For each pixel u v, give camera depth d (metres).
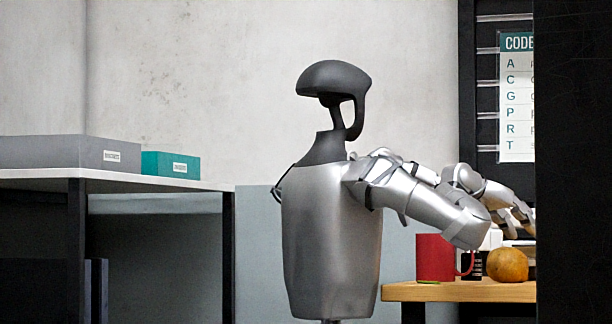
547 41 0.670
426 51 3.496
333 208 2.657
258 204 3.602
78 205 2.746
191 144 3.663
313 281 2.697
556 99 0.667
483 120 3.400
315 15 3.583
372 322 3.501
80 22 3.731
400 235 3.492
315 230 2.686
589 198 0.660
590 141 0.661
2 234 3.322
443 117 3.476
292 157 3.582
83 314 2.752
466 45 3.405
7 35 3.363
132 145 3.083
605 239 0.657
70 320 2.739
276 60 3.607
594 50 0.663
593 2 0.664
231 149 3.630
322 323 2.748
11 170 2.792
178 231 3.661
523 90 3.375
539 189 0.667
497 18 3.417
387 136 3.514
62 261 2.899
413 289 2.770
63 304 2.893
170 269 3.662
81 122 3.725
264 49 3.618
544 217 0.666
